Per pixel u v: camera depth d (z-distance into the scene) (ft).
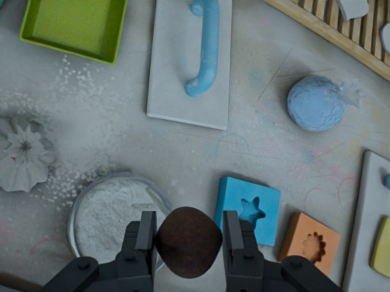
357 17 1.776
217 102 1.506
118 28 1.330
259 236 1.496
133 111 1.389
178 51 1.460
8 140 1.012
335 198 1.744
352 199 1.790
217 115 1.500
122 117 1.370
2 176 1.086
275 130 1.641
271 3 1.595
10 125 1.098
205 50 1.374
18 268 1.168
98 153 1.321
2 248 1.155
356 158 1.829
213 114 1.493
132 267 0.592
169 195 1.412
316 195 1.698
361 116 1.877
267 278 0.597
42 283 1.194
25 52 1.250
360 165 1.836
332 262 1.638
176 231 0.678
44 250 1.210
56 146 1.258
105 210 1.239
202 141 1.491
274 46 1.691
